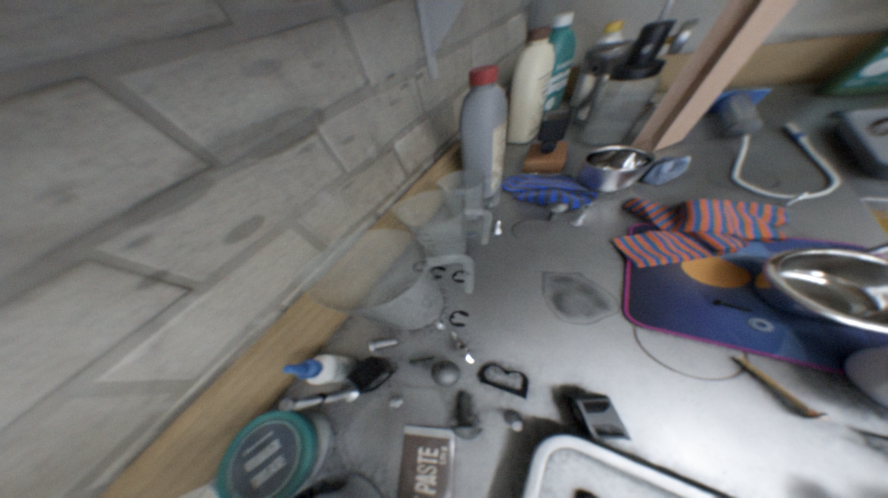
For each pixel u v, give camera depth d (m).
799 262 0.251
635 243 0.326
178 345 0.198
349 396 0.260
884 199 0.308
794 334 0.228
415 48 0.306
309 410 0.252
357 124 0.270
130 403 0.186
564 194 0.400
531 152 0.497
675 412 0.209
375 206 0.355
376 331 0.317
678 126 0.427
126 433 0.191
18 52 0.105
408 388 0.262
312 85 0.215
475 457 0.214
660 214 0.355
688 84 0.375
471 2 0.370
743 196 0.353
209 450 0.225
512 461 0.208
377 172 0.329
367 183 0.320
